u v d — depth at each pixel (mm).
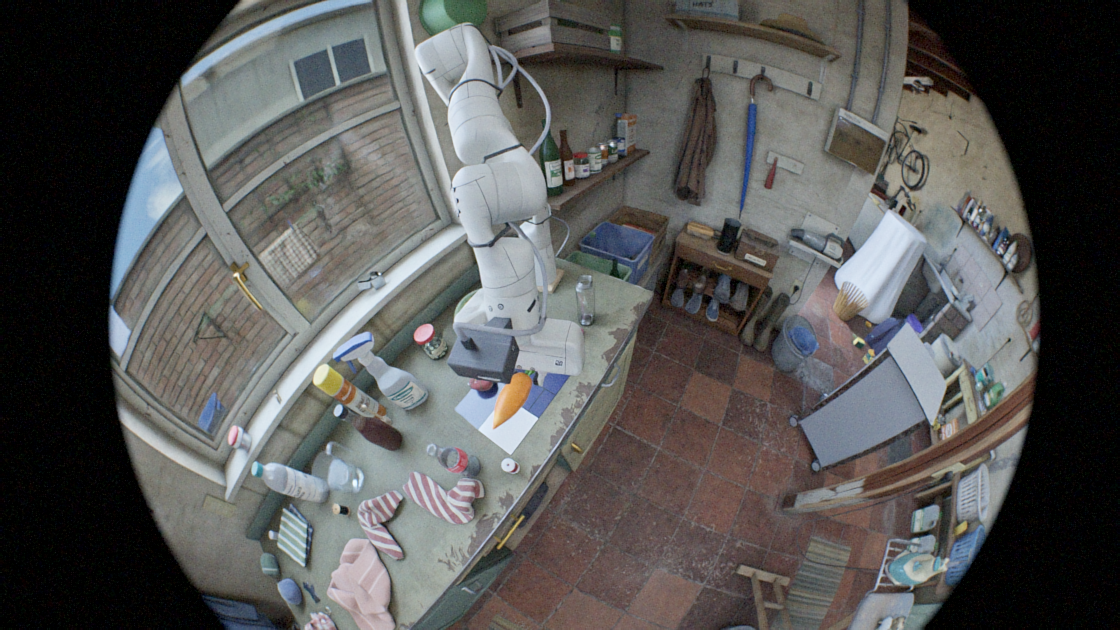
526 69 634
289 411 420
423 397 605
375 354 658
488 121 227
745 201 1287
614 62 752
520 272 291
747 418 1338
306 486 356
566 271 907
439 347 672
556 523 1083
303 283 1287
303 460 449
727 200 1355
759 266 1283
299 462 435
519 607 777
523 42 466
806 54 476
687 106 1074
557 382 636
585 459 1300
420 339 629
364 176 1402
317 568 265
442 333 762
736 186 1258
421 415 588
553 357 370
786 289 1479
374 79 1015
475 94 223
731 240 1299
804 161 897
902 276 1198
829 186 882
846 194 834
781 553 779
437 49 213
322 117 877
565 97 853
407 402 572
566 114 913
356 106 1039
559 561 951
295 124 736
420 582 320
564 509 1130
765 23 411
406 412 593
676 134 1238
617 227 1550
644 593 803
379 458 506
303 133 823
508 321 307
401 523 407
